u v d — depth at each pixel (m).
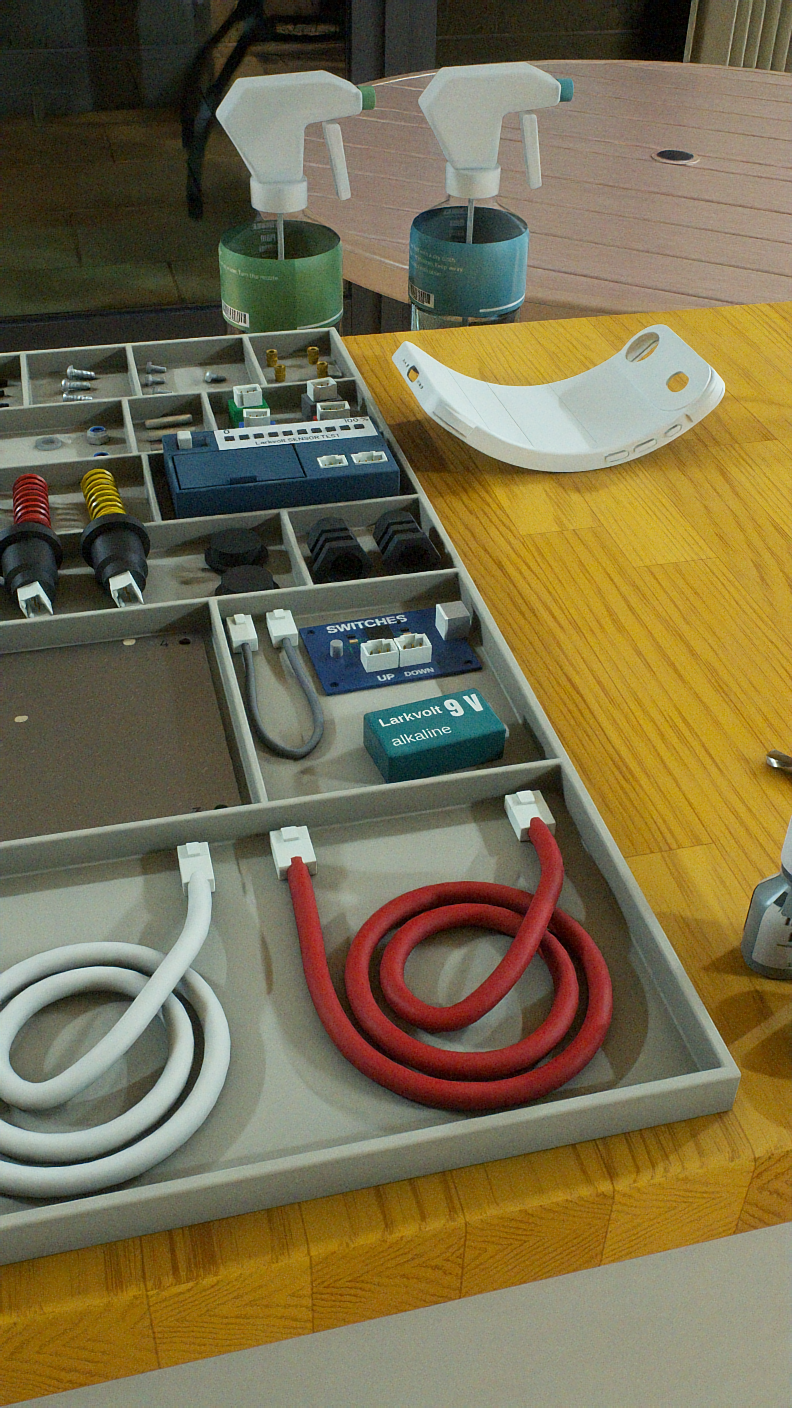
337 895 0.422
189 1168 0.344
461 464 0.660
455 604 0.534
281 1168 0.330
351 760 0.474
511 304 0.836
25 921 0.411
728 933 0.416
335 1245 0.332
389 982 0.385
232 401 0.677
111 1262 0.327
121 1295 0.321
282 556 0.582
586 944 0.398
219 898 0.420
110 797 0.453
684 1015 0.379
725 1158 0.354
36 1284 0.322
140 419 0.683
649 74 2.041
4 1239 0.319
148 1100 0.352
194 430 0.668
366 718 0.471
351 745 0.481
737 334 0.797
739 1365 0.479
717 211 1.522
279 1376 0.402
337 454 0.608
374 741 0.466
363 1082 0.366
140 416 0.682
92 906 0.416
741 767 0.480
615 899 0.421
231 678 0.490
